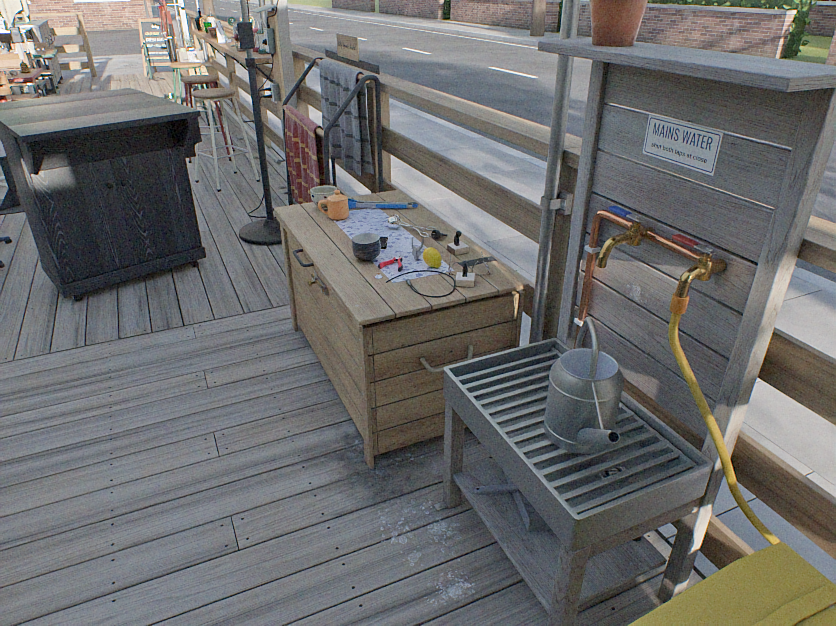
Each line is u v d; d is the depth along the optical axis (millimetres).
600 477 1419
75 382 2509
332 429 2238
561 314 1761
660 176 1329
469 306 1918
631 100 1359
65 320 2971
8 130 2649
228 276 3404
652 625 1005
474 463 2076
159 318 2982
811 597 1011
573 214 1613
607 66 1402
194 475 2033
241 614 1584
